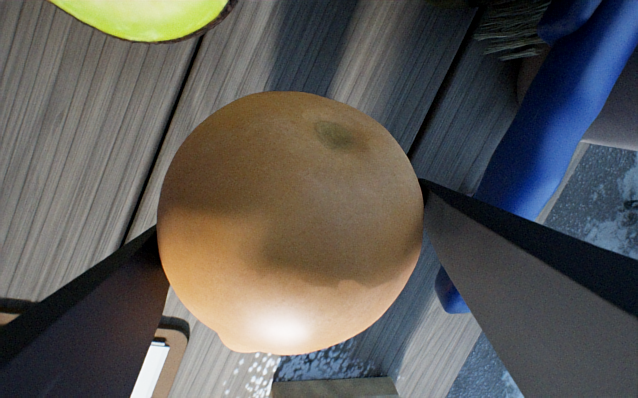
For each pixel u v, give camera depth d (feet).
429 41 0.516
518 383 0.169
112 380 0.167
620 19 0.327
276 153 0.164
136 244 0.202
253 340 0.168
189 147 0.183
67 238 0.453
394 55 0.507
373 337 0.643
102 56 0.410
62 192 0.437
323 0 0.460
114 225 0.464
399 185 0.191
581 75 0.328
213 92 0.453
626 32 0.329
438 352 0.700
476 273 0.183
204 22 0.319
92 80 0.413
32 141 0.414
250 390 0.596
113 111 0.428
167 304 0.515
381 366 0.668
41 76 0.399
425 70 0.527
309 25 0.464
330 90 0.495
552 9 0.369
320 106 0.220
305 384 0.608
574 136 0.339
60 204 0.440
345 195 0.167
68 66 0.403
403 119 0.539
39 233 0.443
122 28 0.327
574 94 0.328
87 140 0.429
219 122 0.186
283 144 0.170
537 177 0.329
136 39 0.330
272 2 0.444
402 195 0.188
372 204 0.173
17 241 0.439
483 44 0.542
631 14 0.327
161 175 0.463
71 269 0.465
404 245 0.180
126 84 0.424
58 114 0.413
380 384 0.646
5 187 0.420
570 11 0.349
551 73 0.351
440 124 0.559
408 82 0.524
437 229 0.221
